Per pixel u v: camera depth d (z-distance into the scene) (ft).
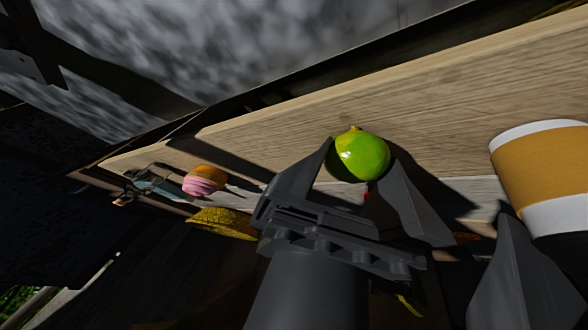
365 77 0.423
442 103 0.381
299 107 0.472
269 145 0.650
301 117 0.499
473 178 0.583
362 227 0.270
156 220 4.177
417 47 1.676
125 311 2.588
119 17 0.541
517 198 0.319
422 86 0.359
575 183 0.255
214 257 2.698
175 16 0.507
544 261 0.279
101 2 0.514
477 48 0.305
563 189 0.261
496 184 0.580
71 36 0.632
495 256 0.280
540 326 0.212
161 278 2.803
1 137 2.800
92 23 0.574
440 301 1.411
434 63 0.328
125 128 1.133
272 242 0.286
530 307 0.222
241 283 1.993
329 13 0.431
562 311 0.236
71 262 3.186
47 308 4.399
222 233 2.052
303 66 0.556
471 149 0.474
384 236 0.365
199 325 1.553
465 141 0.456
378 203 0.430
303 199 0.274
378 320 1.469
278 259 0.310
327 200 1.009
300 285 0.255
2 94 4.231
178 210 2.072
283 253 0.313
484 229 0.915
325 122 0.497
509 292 0.239
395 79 0.360
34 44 0.694
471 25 1.472
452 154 0.504
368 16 0.421
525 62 0.292
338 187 0.836
